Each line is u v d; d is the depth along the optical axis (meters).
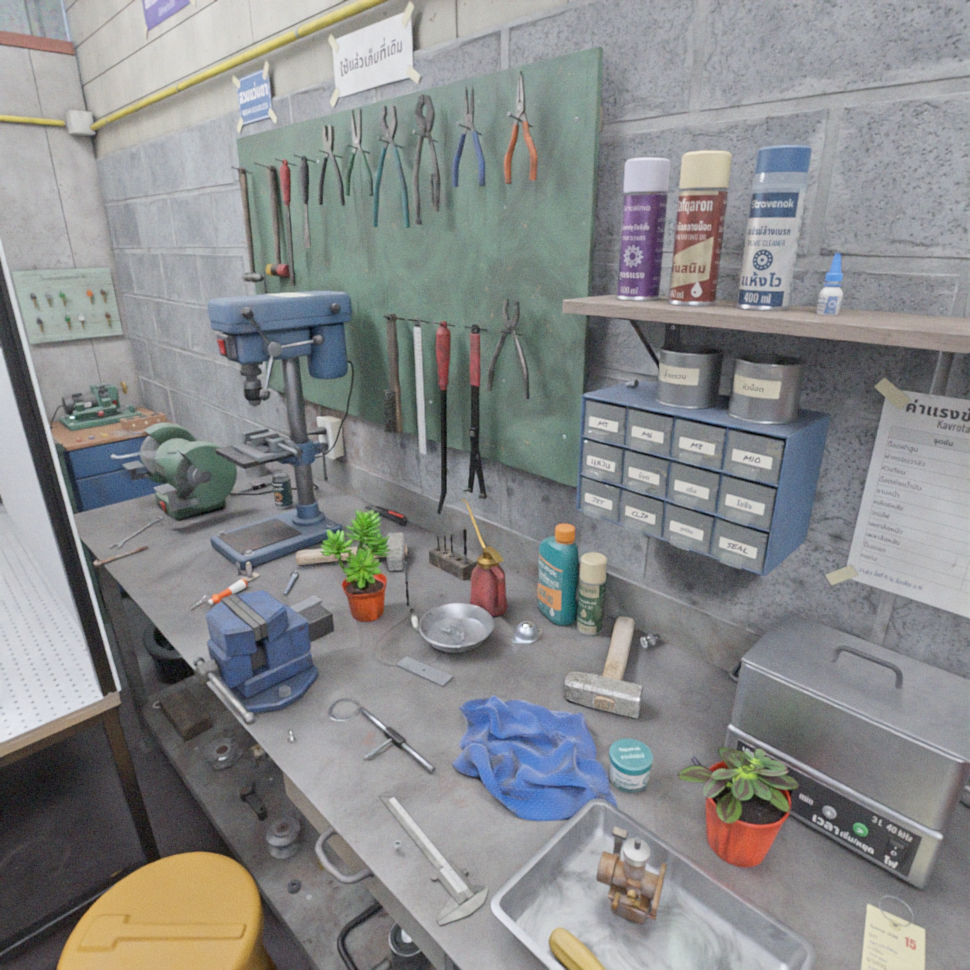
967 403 0.792
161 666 2.395
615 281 1.112
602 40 1.009
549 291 1.179
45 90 2.668
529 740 0.995
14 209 2.701
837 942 0.702
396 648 1.227
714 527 0.929
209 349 2.483
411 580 1.472
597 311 0.944
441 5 1.237
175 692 2.042
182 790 1.946
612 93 1.023
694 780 0.806
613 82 1.016
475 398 1.350
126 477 2.843
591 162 1.046
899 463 0.867
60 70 2.686
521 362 1.226
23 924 1.548
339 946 1.326
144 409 3.215
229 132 1.929
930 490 0.848
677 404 0.945
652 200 0.907
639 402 0.978
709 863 0.797
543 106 1.082
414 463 1.692
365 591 1.305
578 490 1.092
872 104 0.781
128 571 1.513
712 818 0.790
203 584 1.455
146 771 2.015
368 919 1.396
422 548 1.624
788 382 0.841
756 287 0.825
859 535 0.930
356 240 1.559
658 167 0.893
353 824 0.854
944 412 0.813
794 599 1.031
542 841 0.829
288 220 1.680
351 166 1.439
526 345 1.255
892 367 0.845
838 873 0.781
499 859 0.805
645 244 0.929
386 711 1.062
